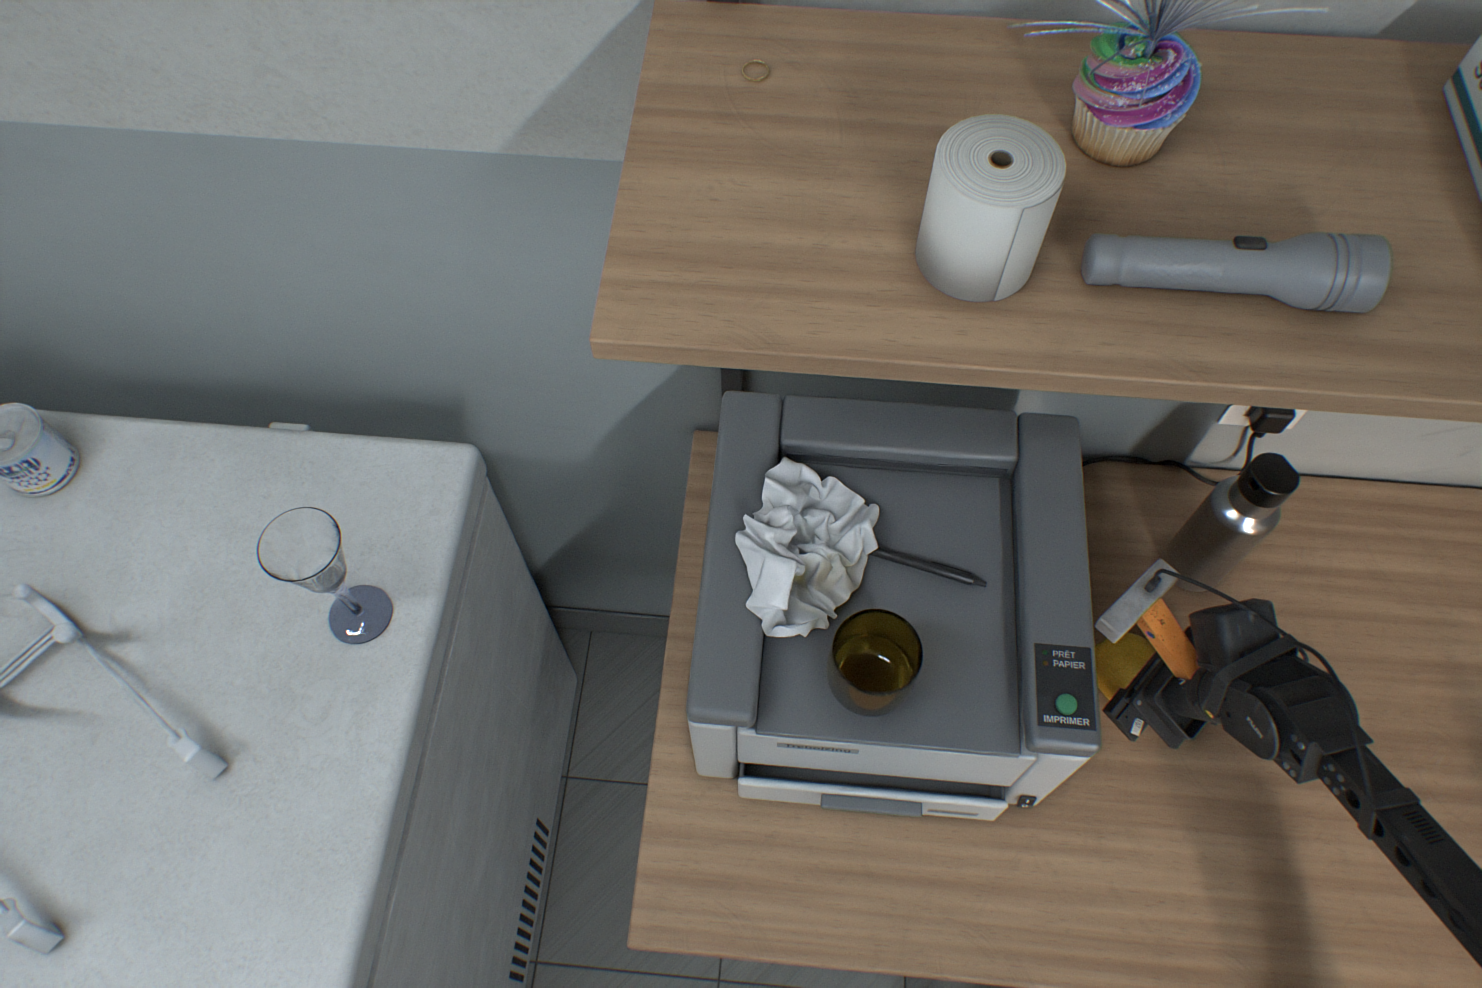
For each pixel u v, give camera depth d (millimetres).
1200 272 612
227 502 1161
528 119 903
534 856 1655
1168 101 637
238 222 1057
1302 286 603
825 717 944
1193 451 1267
